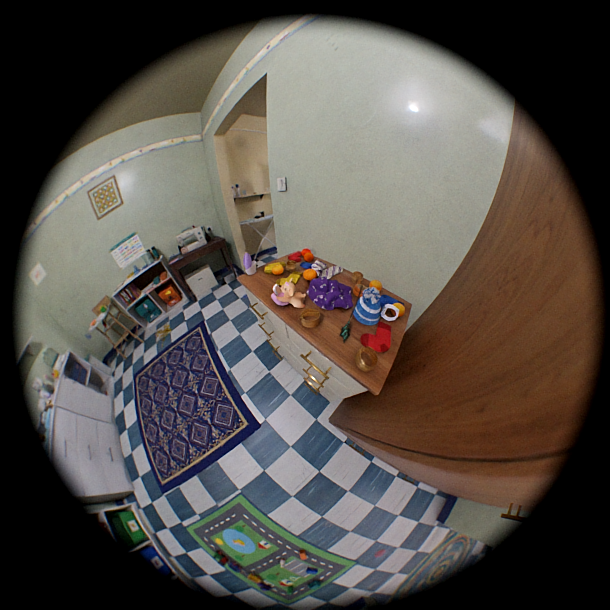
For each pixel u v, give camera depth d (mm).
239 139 900
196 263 1756
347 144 278
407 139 152
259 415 855
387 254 498
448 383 148
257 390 992
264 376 1080
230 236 1663
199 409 796
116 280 710
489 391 61
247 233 2200
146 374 854
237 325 1446
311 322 403
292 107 197
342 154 322
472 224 190
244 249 1848
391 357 352
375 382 305
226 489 394
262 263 2484
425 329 384
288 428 806
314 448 709
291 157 441
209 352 1184
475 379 95
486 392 65
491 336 95
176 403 770
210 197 1310
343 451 686
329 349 373
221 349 1224
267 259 2608
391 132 161
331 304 485
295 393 997
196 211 1288
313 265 640
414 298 511
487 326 110
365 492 433
